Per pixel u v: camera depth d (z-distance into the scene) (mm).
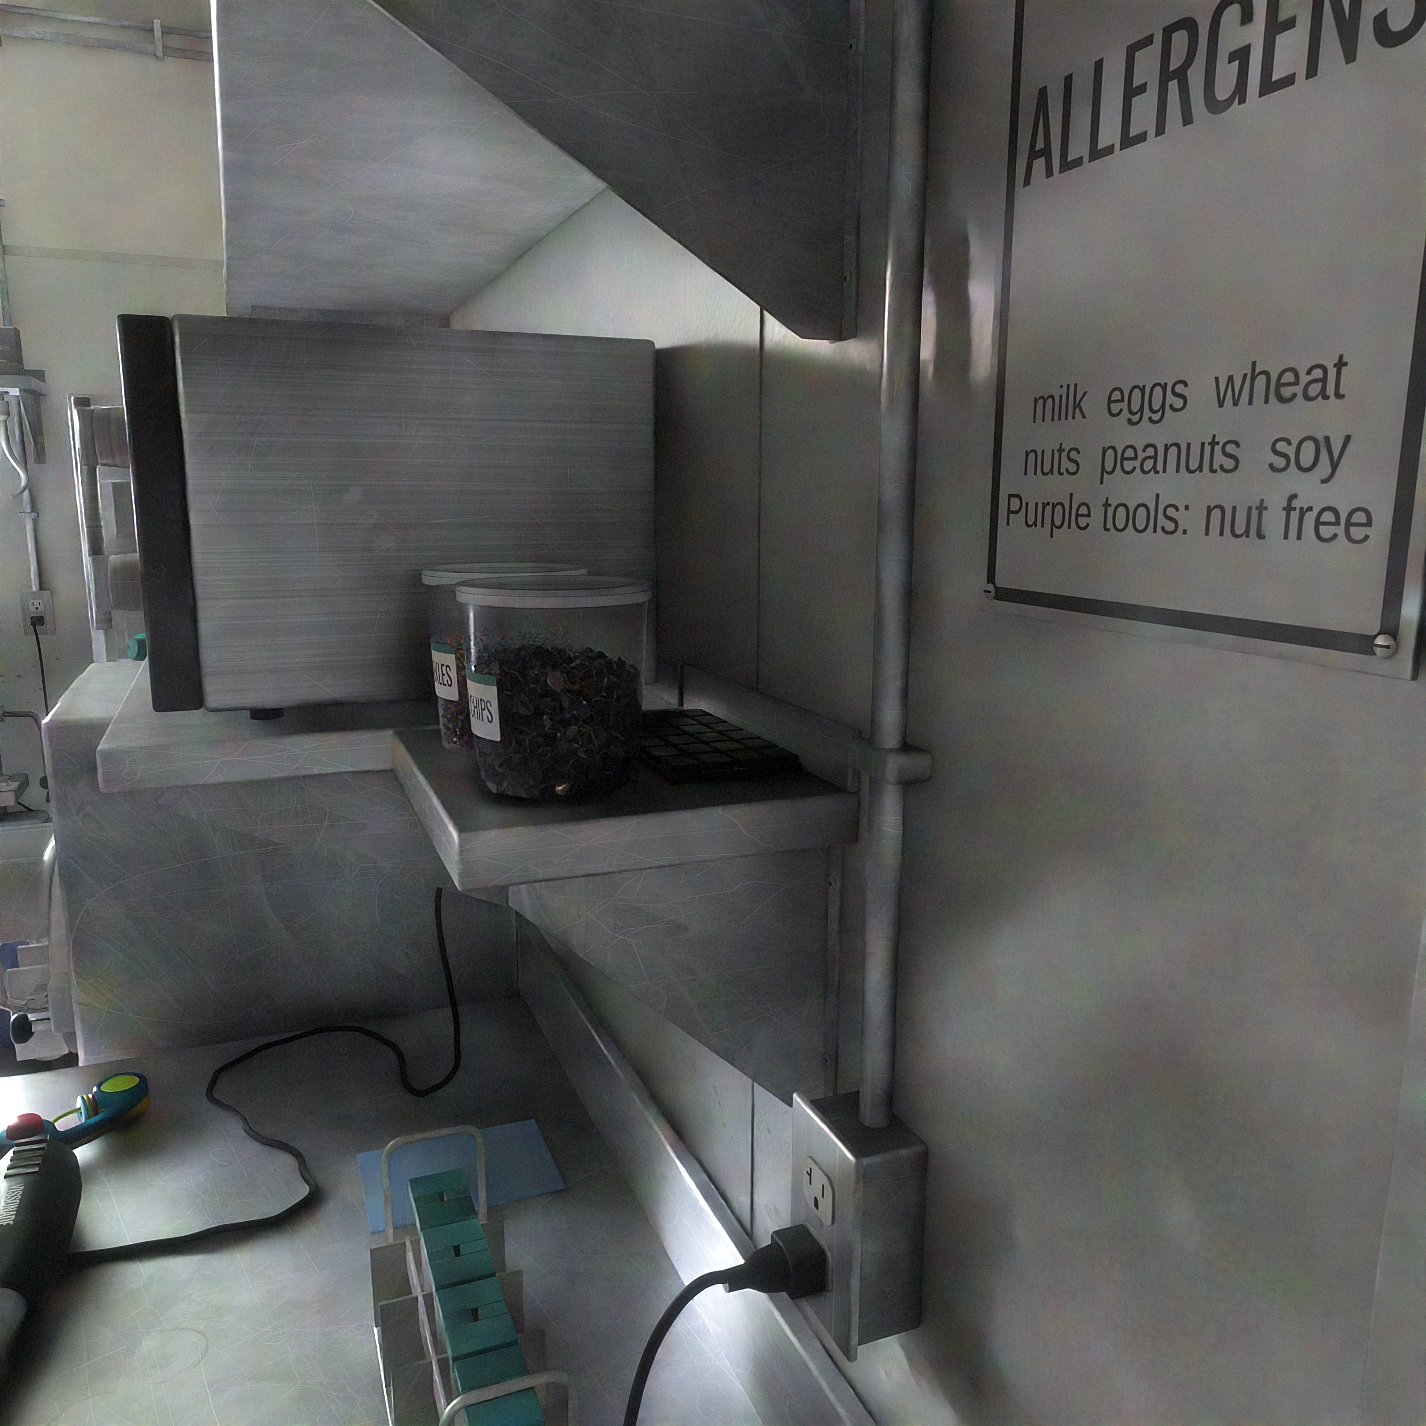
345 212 1062
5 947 2801
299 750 779
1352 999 354
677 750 684
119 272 2982
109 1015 1303
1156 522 412
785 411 689
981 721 525
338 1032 1350
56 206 2906
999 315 487
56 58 2851
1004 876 517
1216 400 383
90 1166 1081
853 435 615
